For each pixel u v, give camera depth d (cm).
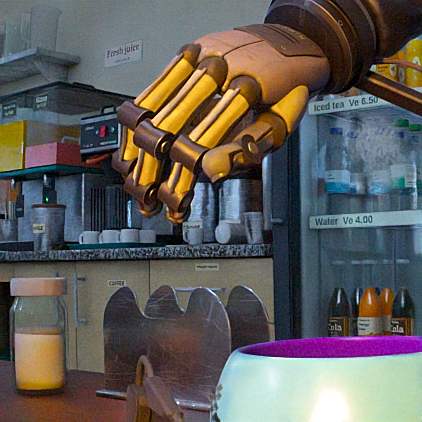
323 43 41.5
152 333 54.8
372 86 44.4
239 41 36.7
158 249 213.7
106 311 57.1
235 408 27.5
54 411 50.3
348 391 26.3
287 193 192.6
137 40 314.7
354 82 44.4
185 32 301.5
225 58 35.4
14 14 362.1
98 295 230.8
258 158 34.2
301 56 39.0
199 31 297.7
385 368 26.9
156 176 34.7
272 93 36.1
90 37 330.6
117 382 56.3
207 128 33.8
